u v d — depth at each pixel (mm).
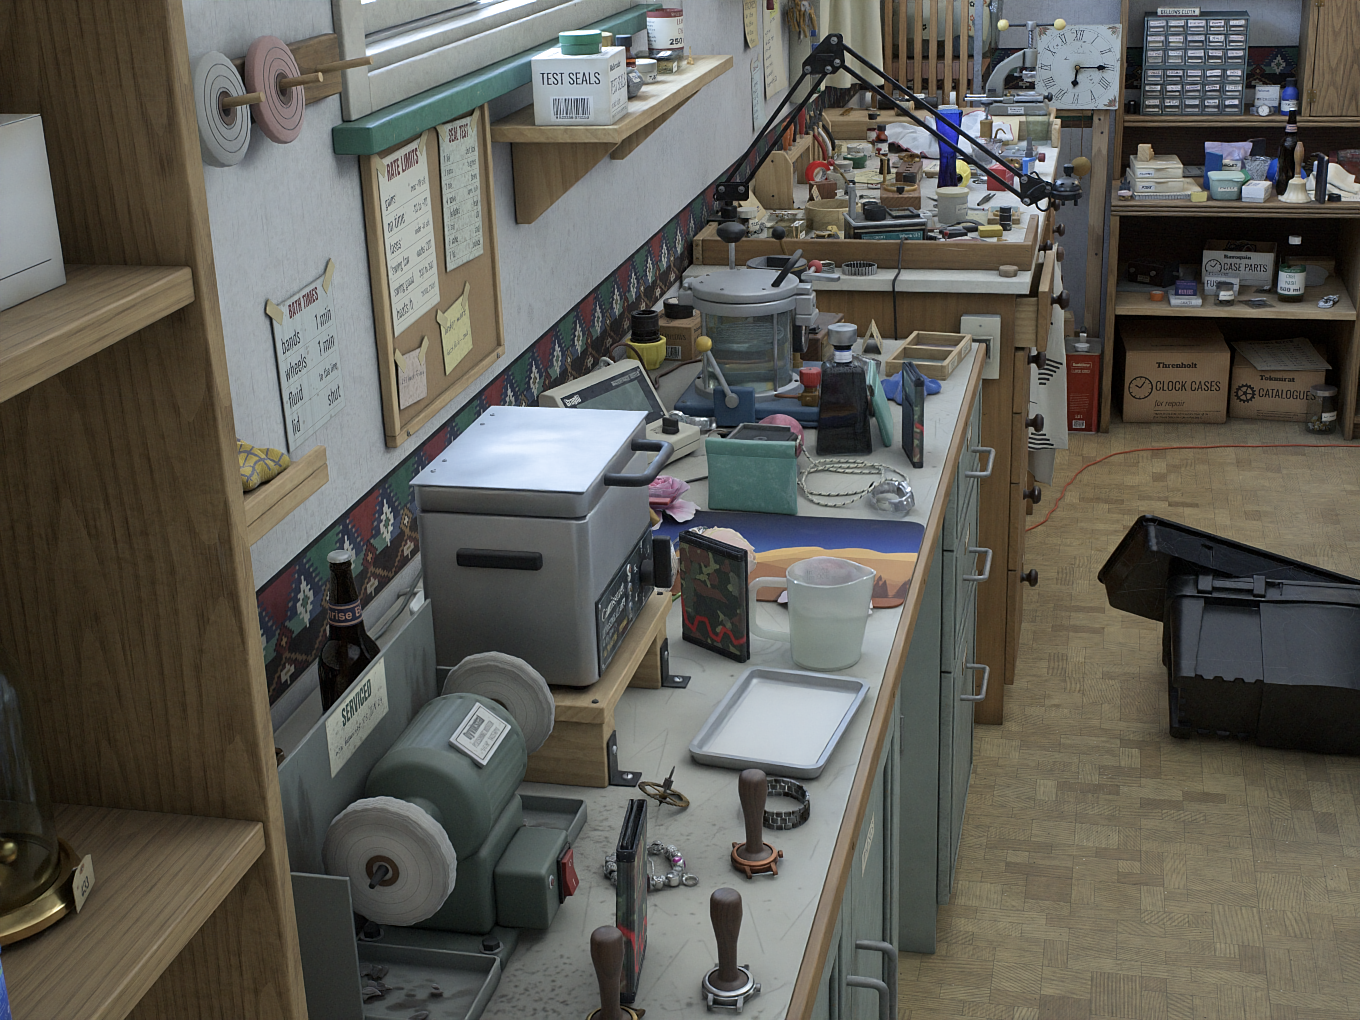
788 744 1773
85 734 1148
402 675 1567
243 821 1140
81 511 1091
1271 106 5290
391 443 2101
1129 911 3054
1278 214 5051
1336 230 5612
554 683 1695
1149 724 3672
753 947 1464
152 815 1151
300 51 1798
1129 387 5426
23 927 1013
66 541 1101
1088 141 5714
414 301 2142
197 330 1031
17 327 901
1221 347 5393
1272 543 4541
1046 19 5617
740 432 2480
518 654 1692
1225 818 3322
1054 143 4637
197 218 1013
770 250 3513
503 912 1466
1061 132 5723
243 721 1117
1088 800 3399
